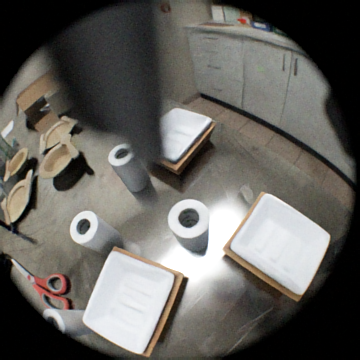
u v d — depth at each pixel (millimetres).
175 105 429
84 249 264
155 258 238
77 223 207
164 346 162
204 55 1395
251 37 916
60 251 269
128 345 136
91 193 326
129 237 263
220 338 157
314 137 1077
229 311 177
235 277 201
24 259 269
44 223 310
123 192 312
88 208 308
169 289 168
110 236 225
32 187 382
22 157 460
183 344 161
